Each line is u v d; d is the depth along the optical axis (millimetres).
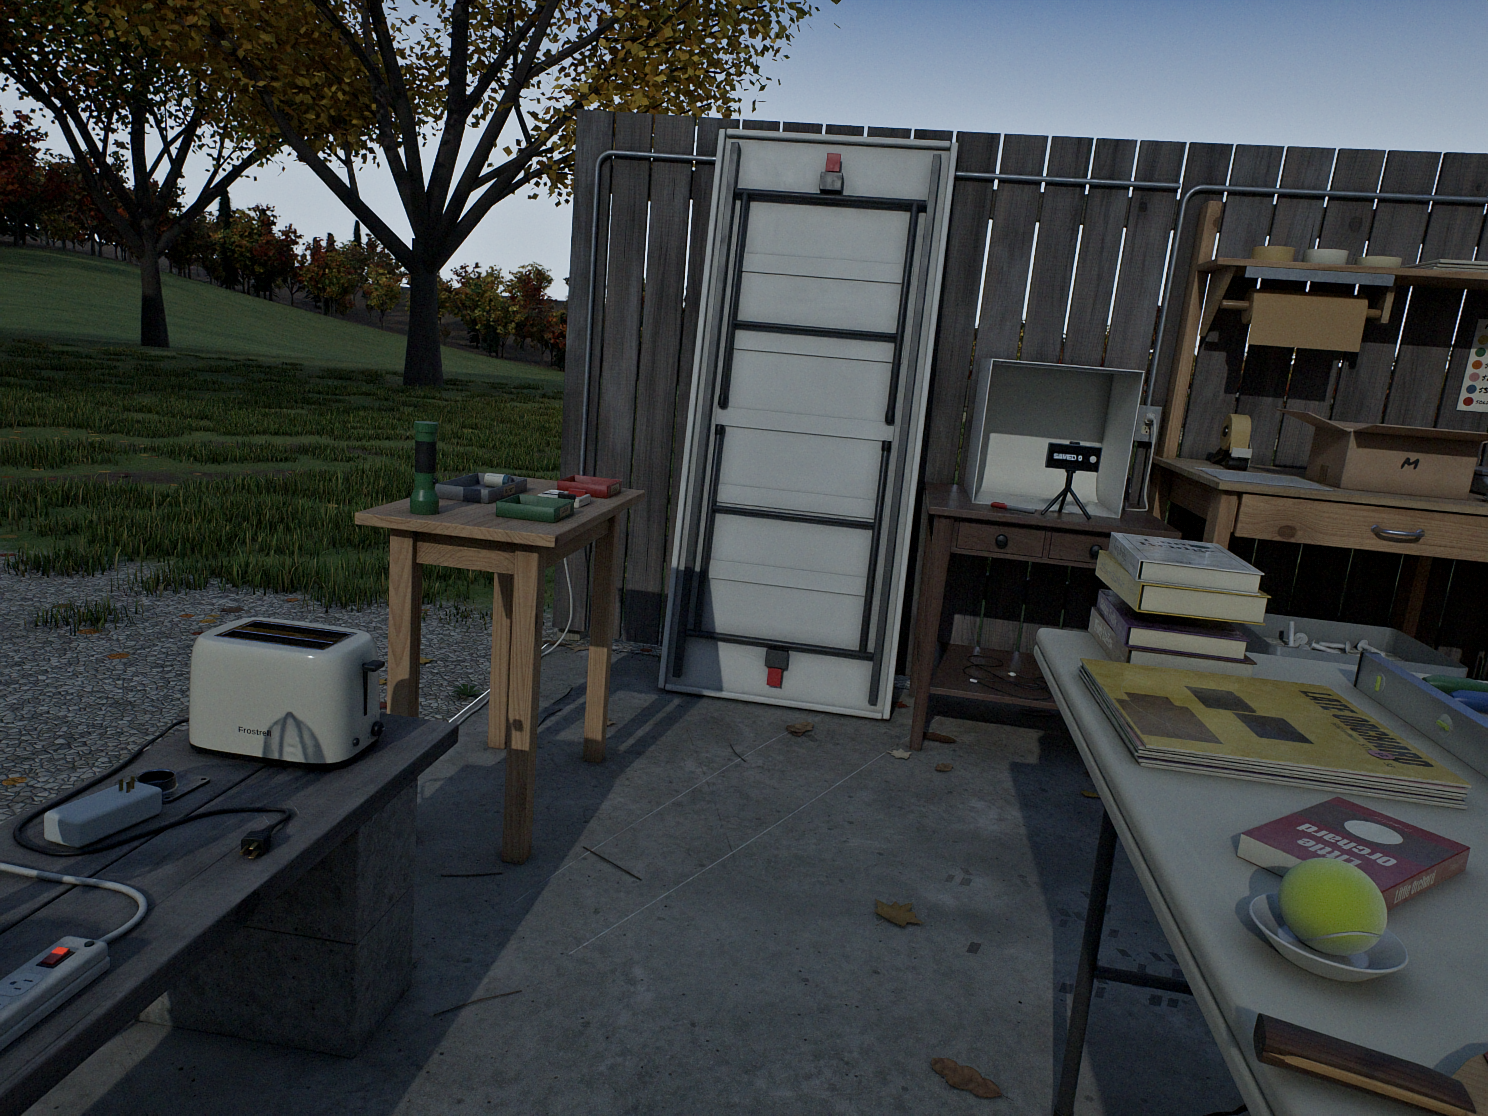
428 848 2250
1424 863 873
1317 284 3171
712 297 3333
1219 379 3263
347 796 1535
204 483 6044
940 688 3015
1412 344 3162
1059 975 1989
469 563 2117
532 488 2569
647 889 2158
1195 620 1467
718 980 1875
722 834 2427
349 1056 1606
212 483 6245
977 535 2911
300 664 1572
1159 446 3298
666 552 3679
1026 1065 1726
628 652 3779
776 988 1867
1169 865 876
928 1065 1703
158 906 1226
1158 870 885
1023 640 3516
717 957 1943
